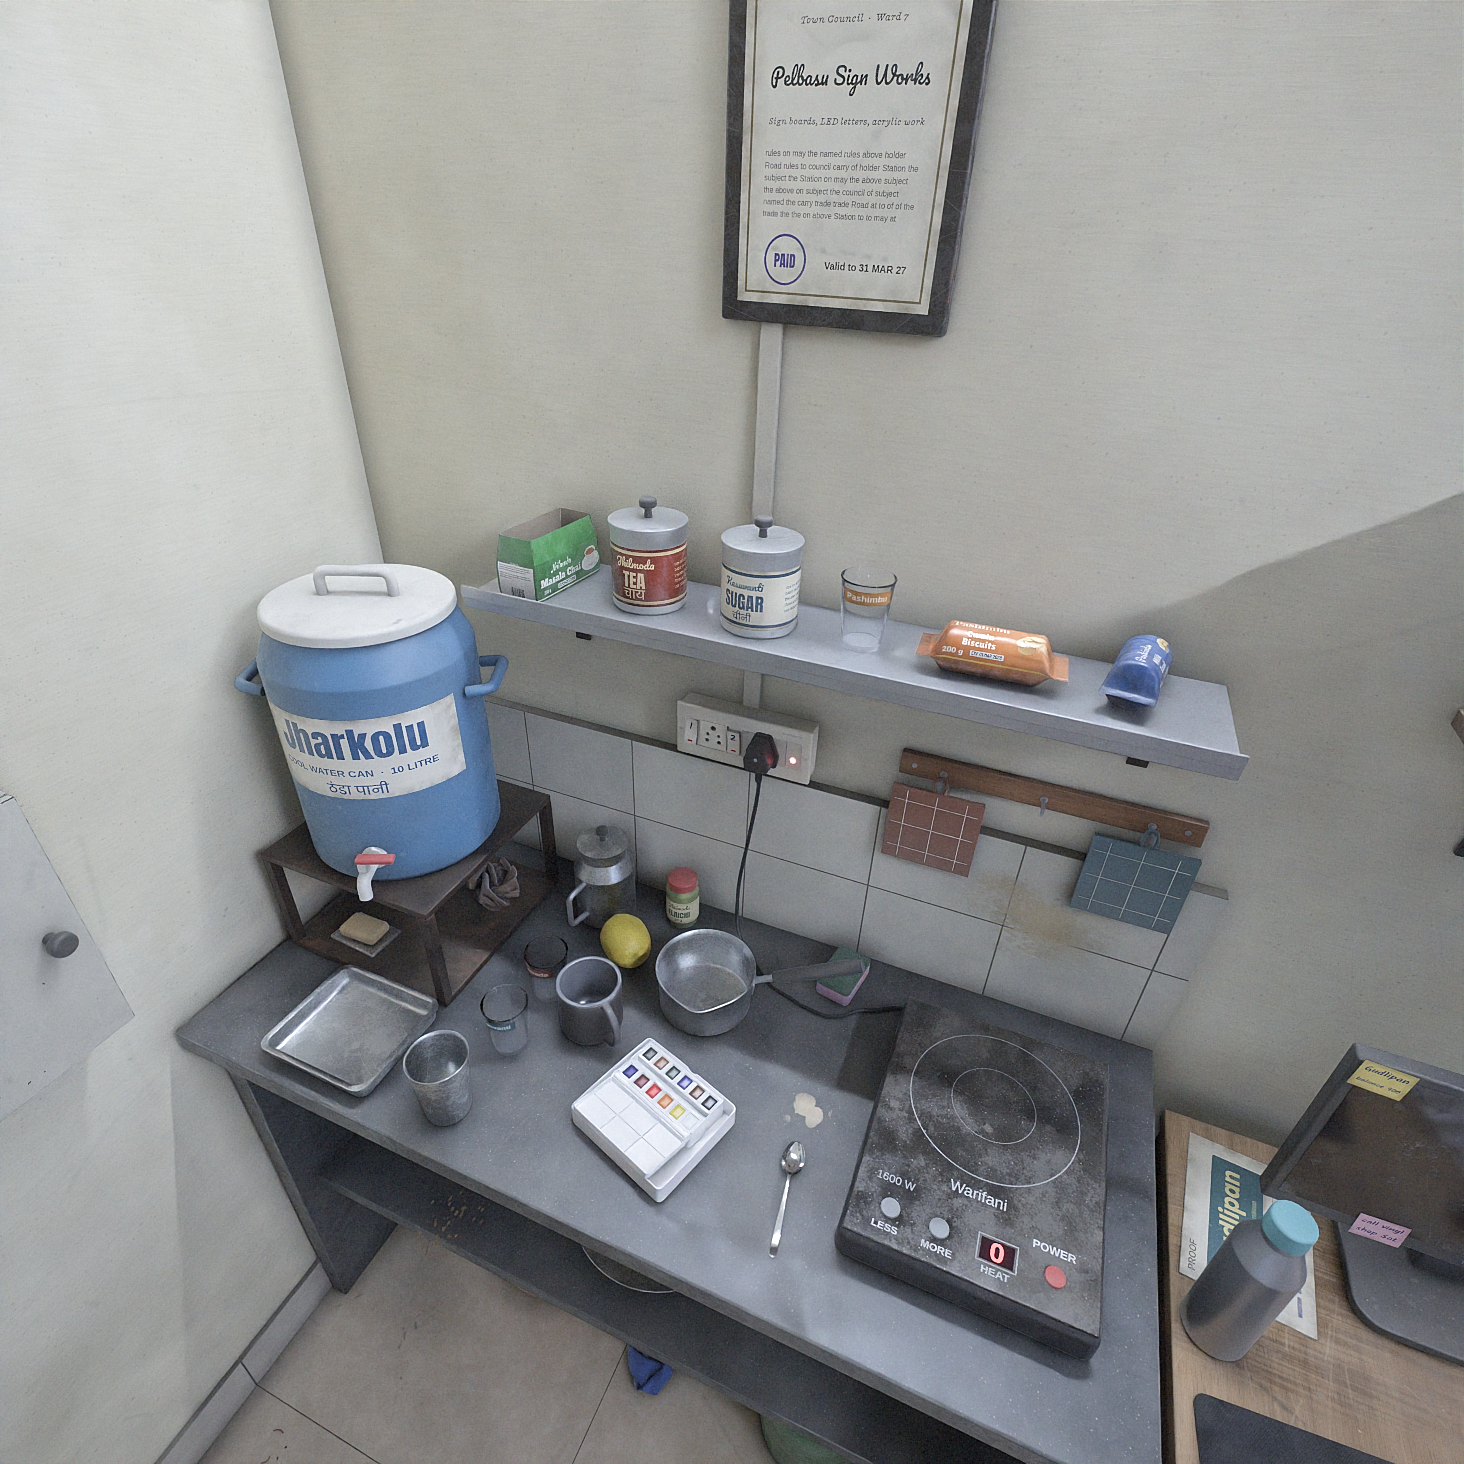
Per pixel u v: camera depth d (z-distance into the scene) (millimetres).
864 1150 977
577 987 1195
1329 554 816
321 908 1378
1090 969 1155
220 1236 1342
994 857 1125
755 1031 1187
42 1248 1060
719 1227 956
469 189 971
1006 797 1078
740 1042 1171
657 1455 1434
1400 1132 885
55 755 934
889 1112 1019
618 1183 995
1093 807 1037
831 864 1246
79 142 819
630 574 989
